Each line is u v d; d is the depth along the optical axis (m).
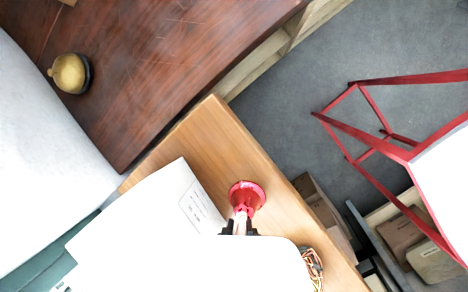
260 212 0.315
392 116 1.042
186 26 0.269
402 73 0.953
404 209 0.590
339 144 1.036
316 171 1.245
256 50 0.652
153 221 0.202
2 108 0.251
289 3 0.236
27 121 0.274
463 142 0.270
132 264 0.170
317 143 1.186
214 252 0.129
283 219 0.312
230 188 0.307
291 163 1.259
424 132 1.026
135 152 0.358
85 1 0.278
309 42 1.009
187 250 0.131
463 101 0.923
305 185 1.115
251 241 0.145
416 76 0.499
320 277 0.309
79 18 0.290
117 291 0.151
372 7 0.876
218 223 0.303
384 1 0.852
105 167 0.370
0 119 0.241
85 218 0.334
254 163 0.289
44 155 0.272
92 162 0.350
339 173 1.221
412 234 0.820
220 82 0.711
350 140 1.140
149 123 0.332
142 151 0.358
